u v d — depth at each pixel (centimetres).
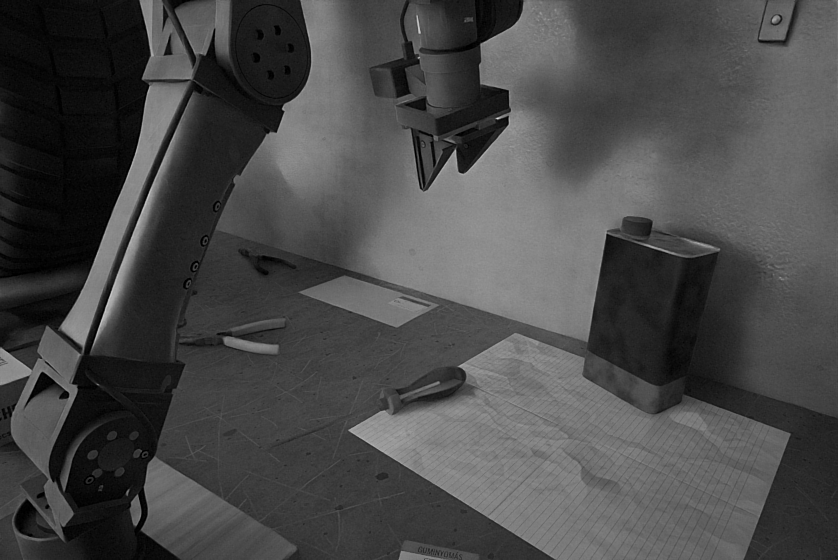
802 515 47.7
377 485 48.8
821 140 56.4
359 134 91.6
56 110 59.0
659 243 58.7
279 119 36.3
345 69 89.3
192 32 32.7
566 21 67.4
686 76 61.7
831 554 43.8
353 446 53.8
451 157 82.5
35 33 55.6
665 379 59.7
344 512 45.6
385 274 97.3
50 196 63.1
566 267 76.8
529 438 56.2
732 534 45.3
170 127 30.1
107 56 61.4
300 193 104.1
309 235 106.0
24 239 65.6
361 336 76.3
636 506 47.8
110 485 32.6
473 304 88.0
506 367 69.9
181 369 35.6
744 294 64.7
